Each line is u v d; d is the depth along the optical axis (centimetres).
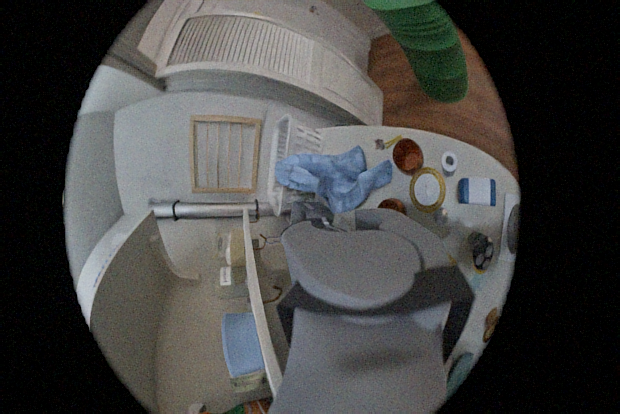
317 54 57.4
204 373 15.2
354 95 78.8
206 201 86.7
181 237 60.1
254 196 102.3
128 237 15.8
